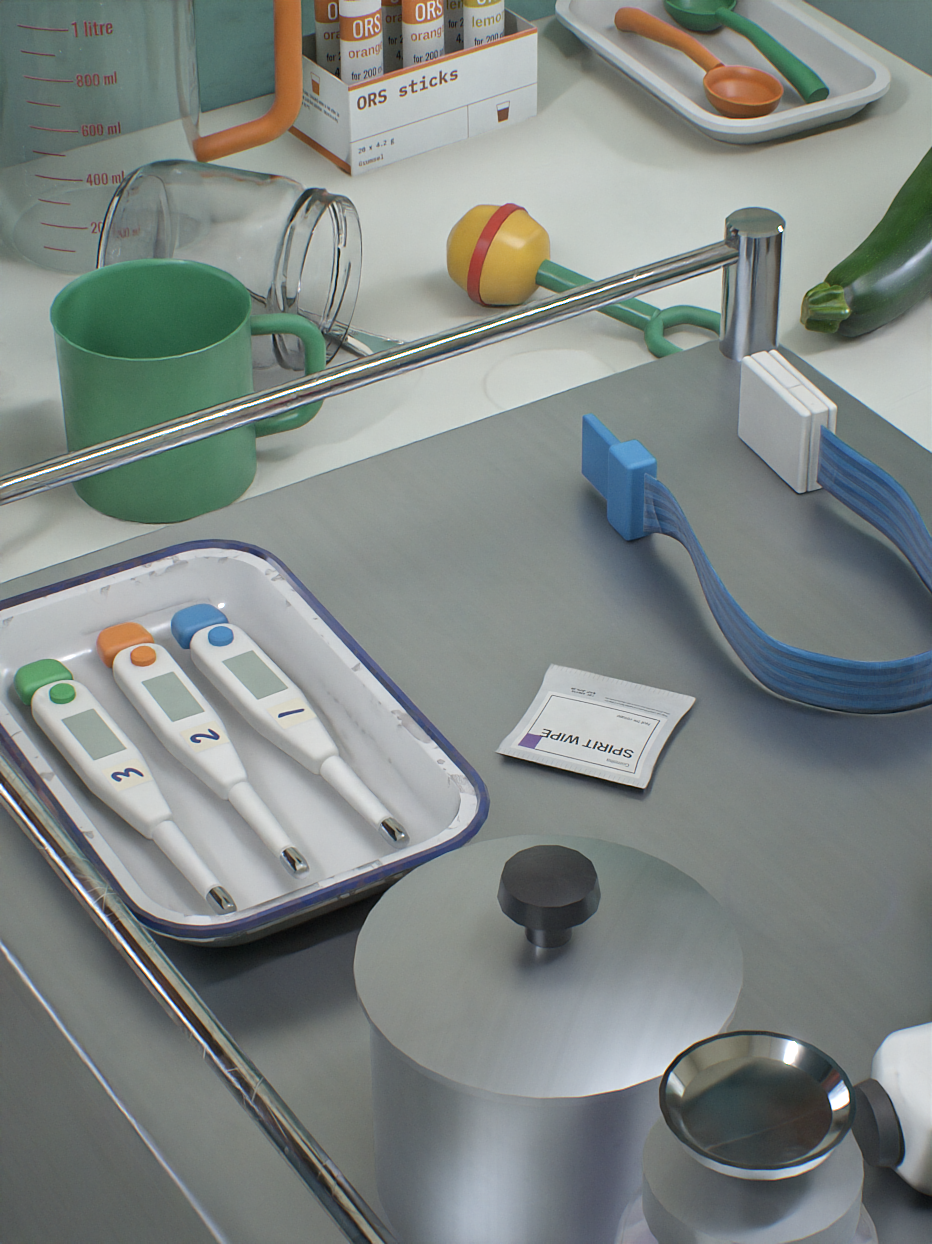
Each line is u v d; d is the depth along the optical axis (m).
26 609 1.007
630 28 1.656
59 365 1.283
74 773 0.970
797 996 0.887
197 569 1.031
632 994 0.764
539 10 1.704
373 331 1.425
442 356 1.091
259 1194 0.827
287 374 1.395
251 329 1.289
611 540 1.075
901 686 0.986
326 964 0.900
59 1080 0.944
